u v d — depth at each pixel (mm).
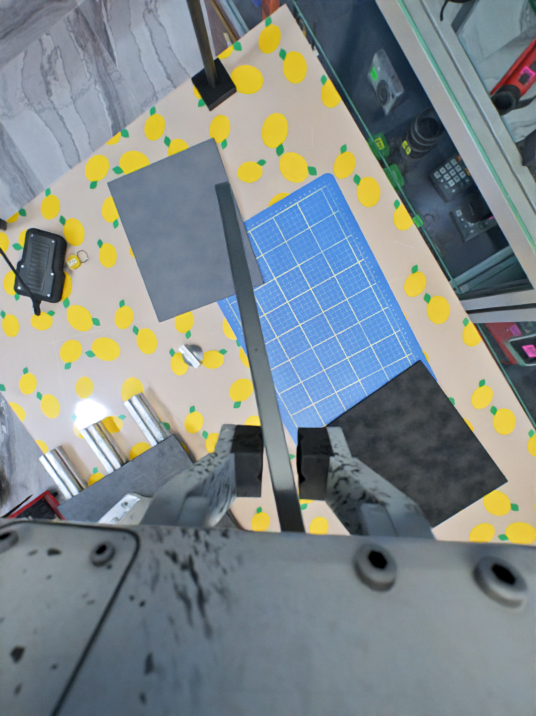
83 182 546
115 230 552
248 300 103
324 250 532
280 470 83
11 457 1526
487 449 556
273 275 542
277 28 500
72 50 1300
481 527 572
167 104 523
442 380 547
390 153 842
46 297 549
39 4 1288
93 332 575
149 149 533
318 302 542
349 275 534
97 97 1315
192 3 375
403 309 537
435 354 543
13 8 1295
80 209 551
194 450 589
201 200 530
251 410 574
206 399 576
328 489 86
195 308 549
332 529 590
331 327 546
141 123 529
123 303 565
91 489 571
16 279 537
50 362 586
